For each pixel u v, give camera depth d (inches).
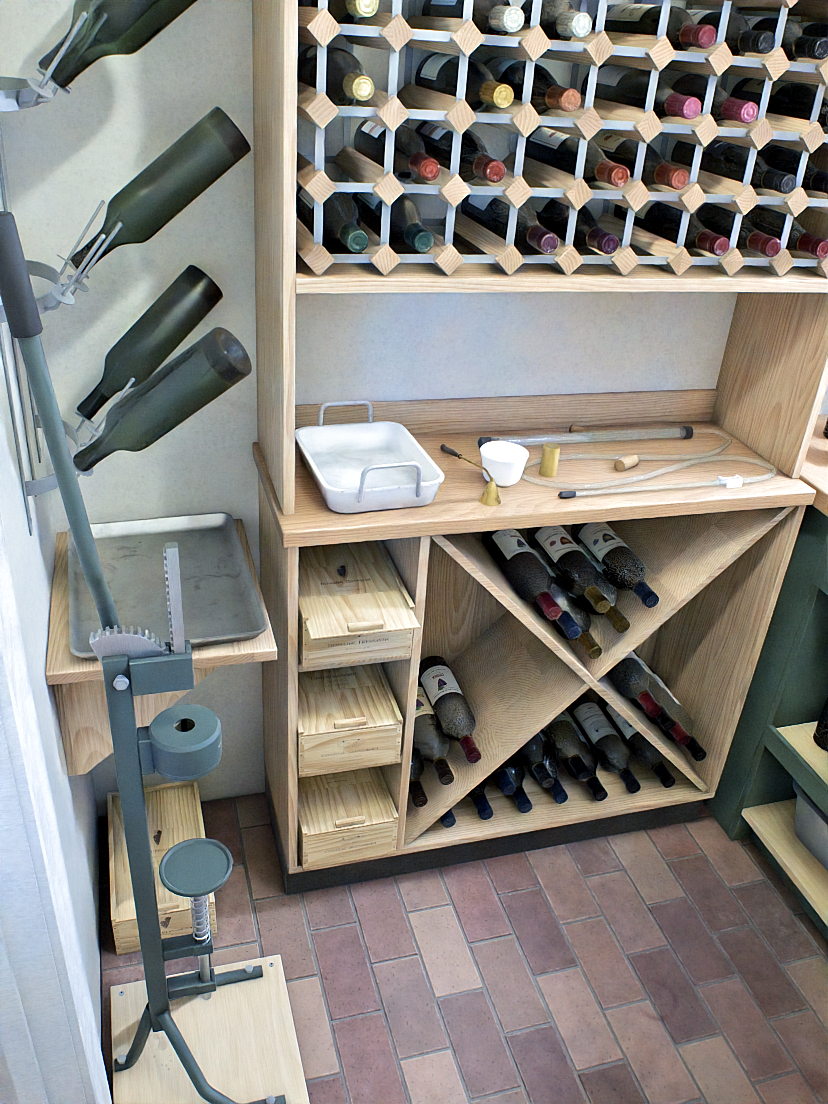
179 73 55.11
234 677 78.93
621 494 65.02
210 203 59.36
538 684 75.71
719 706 81.10
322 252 51.76
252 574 64.51
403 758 70.63
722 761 81.95
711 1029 68.57
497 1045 66.48
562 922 76.20
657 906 78.17
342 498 58.63
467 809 80.13
